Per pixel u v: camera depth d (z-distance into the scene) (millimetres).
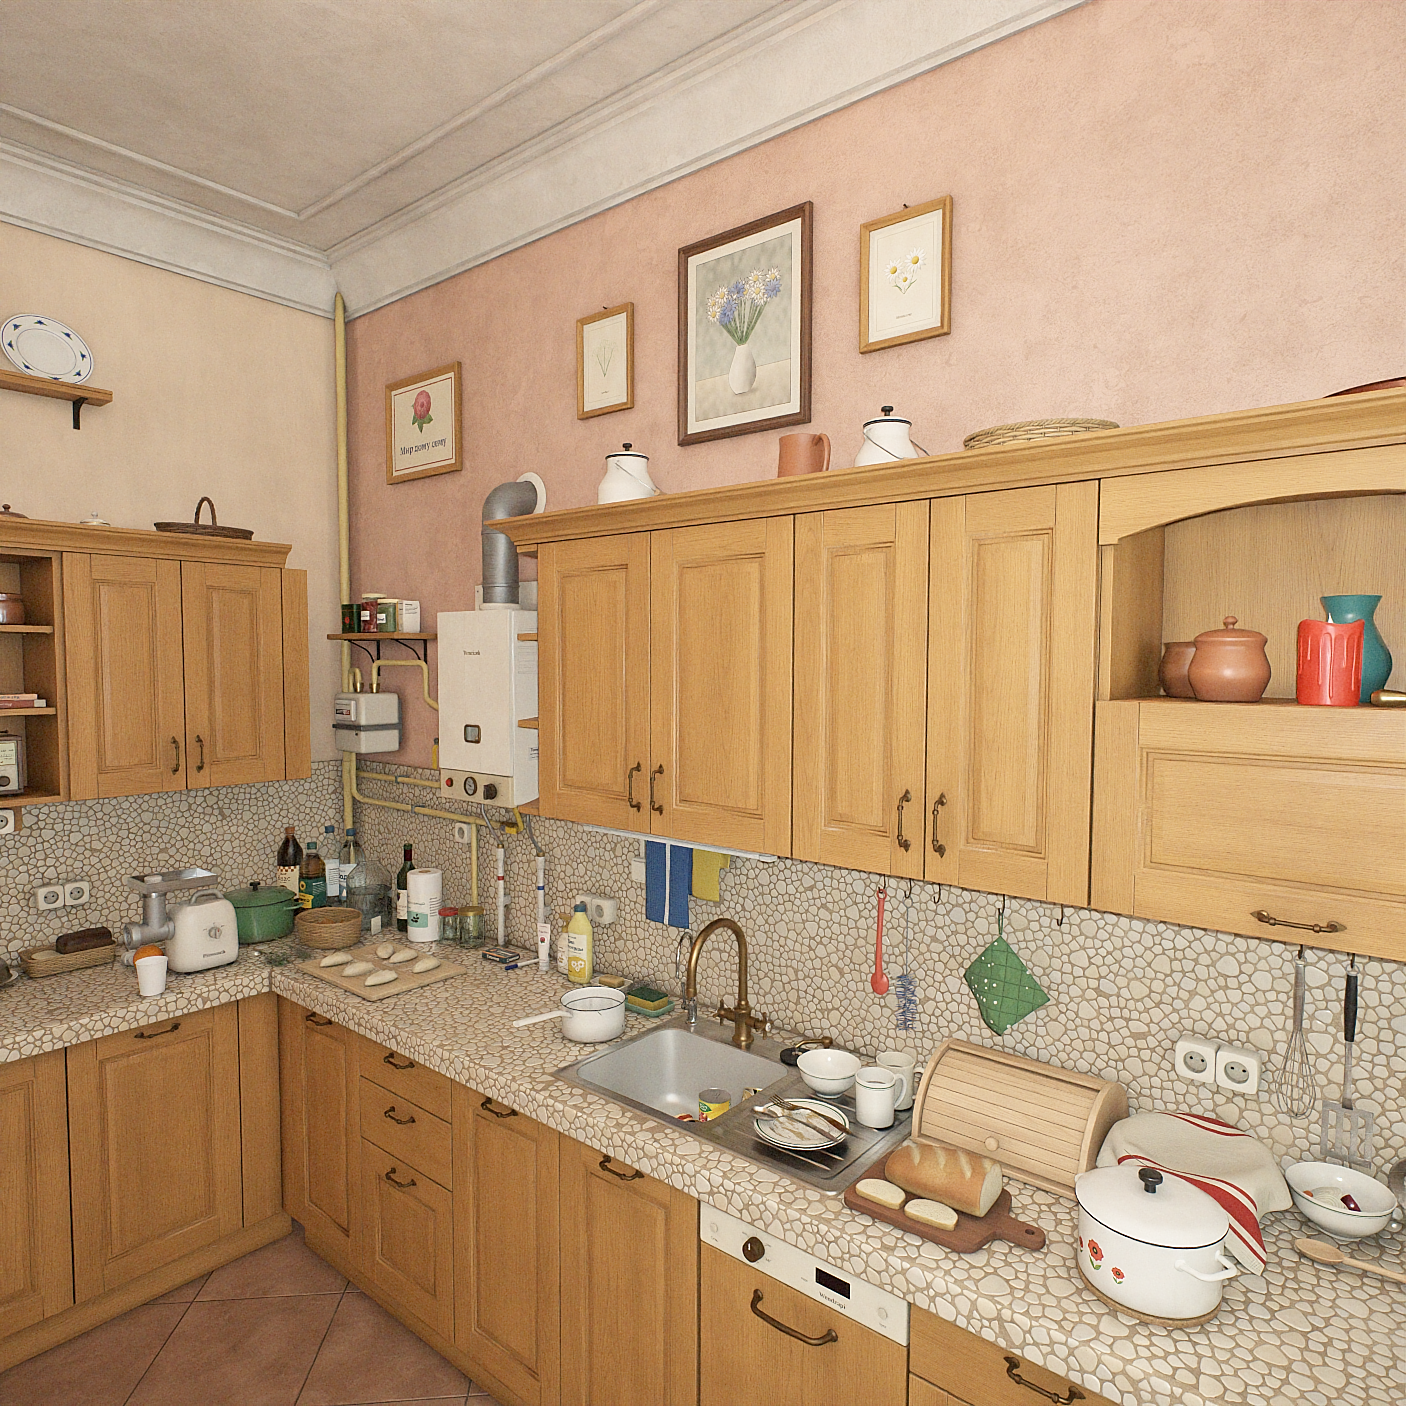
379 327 3443
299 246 3285
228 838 3315
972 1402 1445
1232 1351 1279
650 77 2323
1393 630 1546
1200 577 1726
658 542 2129
